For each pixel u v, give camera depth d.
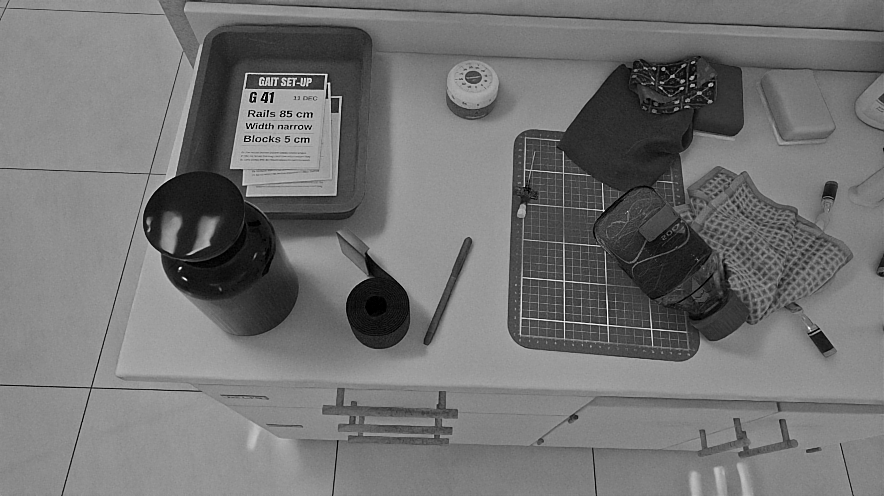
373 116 0.800
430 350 0.667
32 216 1.618
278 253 0.587
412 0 0.790
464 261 0.710
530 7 0.795
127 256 1.578
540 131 0.796
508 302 0.692
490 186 0.760
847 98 0.840
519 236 0.728
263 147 0.764
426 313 0.685
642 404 0.886
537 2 0.788
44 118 1.753
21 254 1.570
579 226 0.737
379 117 0.800
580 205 0.750
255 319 0.620
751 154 0.794
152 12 1.941
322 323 0.676
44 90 1.796
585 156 0.778
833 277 0.700
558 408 0.903
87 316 1.505
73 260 1.568
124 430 1.393
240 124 0.777
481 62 0.787
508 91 0.825
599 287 0.703
